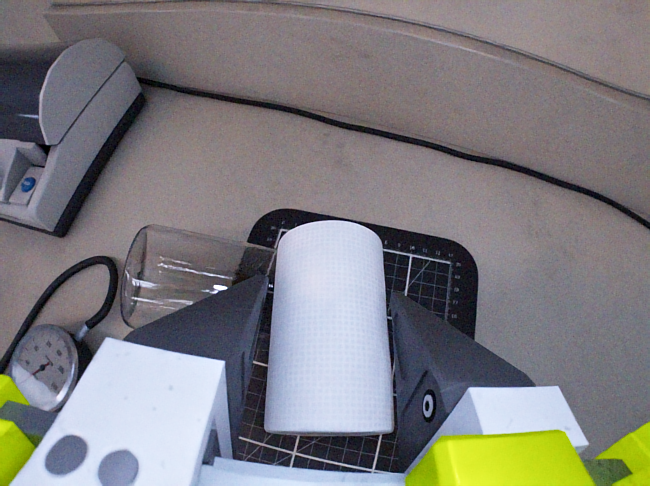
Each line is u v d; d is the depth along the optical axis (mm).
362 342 105
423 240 254
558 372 206
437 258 247
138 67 341
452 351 84
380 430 94
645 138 204
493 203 271
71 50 220
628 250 246
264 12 244
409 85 262
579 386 199
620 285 232
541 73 205
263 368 216
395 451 189
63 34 318
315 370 99
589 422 187
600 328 217
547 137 249
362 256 124
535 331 221
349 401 94
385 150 299
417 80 255
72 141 250
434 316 105
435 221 265
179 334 73
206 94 337
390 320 228
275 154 300
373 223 265
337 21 233
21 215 235
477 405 54
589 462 56
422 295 235
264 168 294
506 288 237
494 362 80
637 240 250
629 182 243
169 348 67
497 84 229
